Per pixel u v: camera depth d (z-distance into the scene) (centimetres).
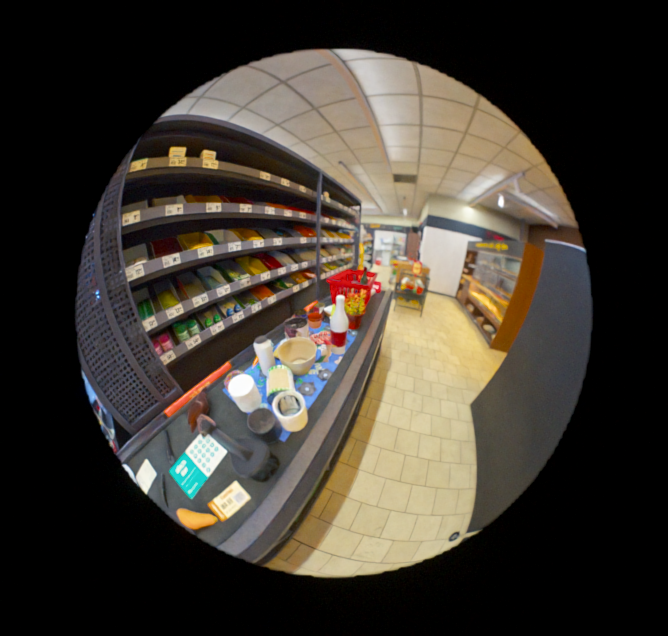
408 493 55.9
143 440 16.2
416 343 211.8
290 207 107.7
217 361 87.9
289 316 158.1
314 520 43.6
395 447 89.7
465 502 33.2
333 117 104.2
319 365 66.6
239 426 37.6
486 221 274.6
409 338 223.5
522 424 36.8
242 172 49.3
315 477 27.3
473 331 238.5
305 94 61.9
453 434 88.7
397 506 49.0
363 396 128.9
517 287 134.0
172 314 41.5
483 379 135.6
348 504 54.4
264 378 57.4
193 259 45.5
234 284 67.7
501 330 167.4
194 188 47.0
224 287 62.8
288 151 59.2
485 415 79.5
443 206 322.7
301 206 130.4
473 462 60.0
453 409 111.0
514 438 37.2
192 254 44.5
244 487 21.4
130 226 18.3
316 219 117.0
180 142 19.3
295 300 161.9
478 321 251.5
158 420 27.4
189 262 45.0
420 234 518.3
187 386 66.3
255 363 62.6
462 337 221.9
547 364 33.7
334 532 36.2
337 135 144.5
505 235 254.6
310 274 145.8
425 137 112.0
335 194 141.0
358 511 49.5
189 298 49.7
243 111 67.1
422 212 489.7
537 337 47.9
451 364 167.4
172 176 27.1
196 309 52.5
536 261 101.3
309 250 153.1
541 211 96.4
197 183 47.0
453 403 117.0
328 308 110.4
